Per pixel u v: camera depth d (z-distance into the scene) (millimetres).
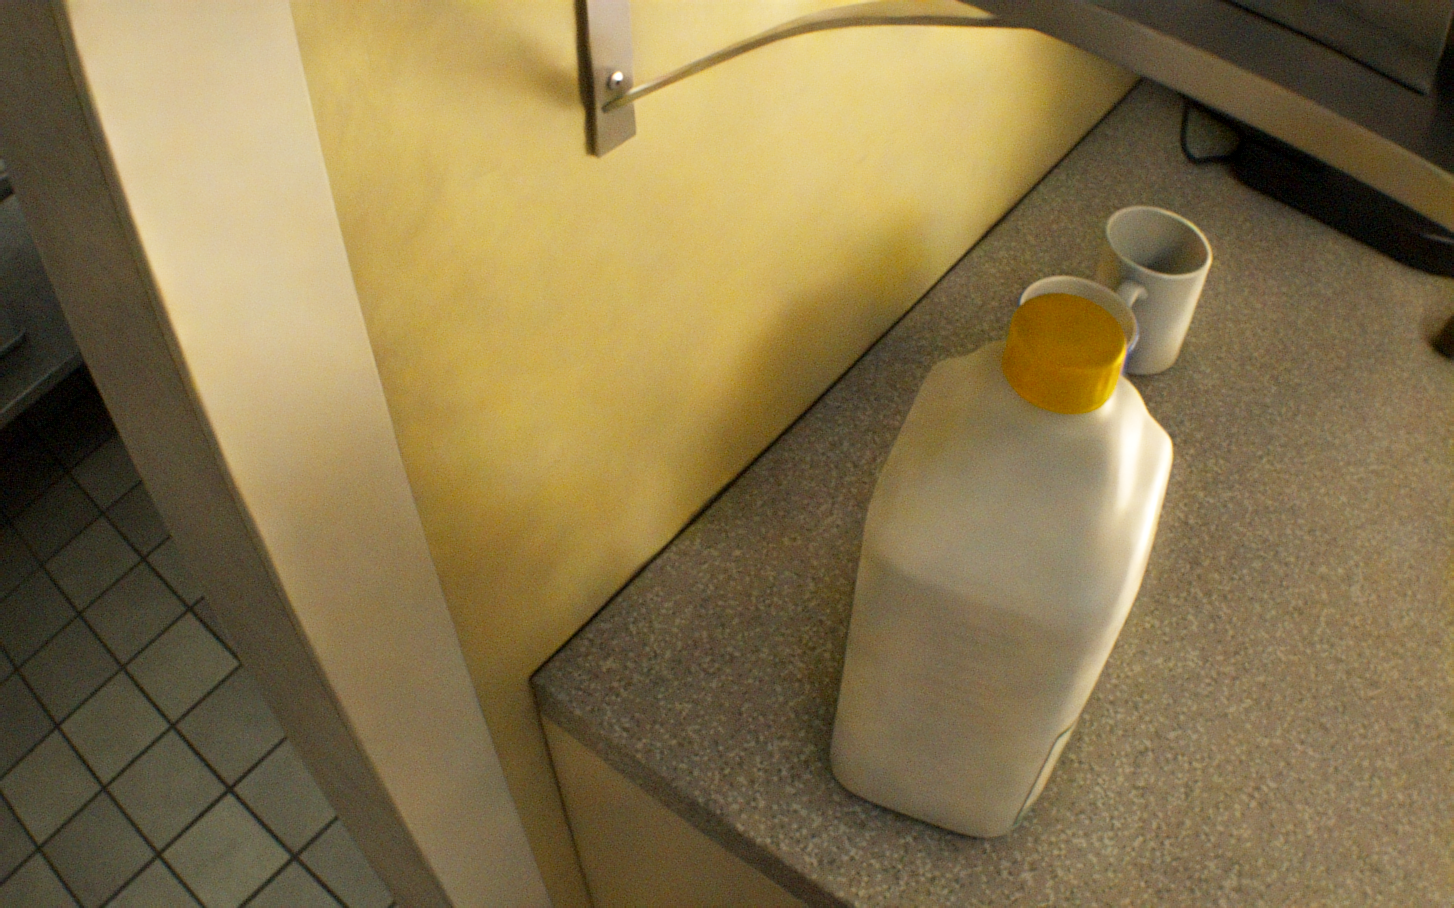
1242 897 549
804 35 573
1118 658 657
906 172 748
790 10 552
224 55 307
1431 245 870
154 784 1571
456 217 443
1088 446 450
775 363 727
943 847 585
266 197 348
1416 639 649
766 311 685
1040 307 452
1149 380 807
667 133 524
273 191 349
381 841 732
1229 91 207
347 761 605
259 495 409
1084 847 579
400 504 479
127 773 1581
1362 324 849
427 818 622
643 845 725
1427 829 560
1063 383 433
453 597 566
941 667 485
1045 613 436
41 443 2037
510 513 572
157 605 1789
